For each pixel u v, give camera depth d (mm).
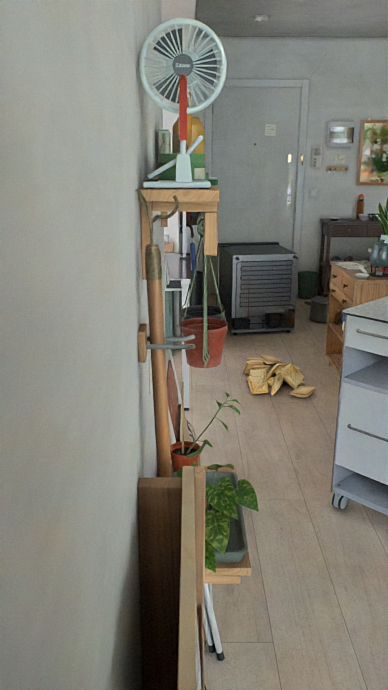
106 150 589
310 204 6236
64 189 390
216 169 6123
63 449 388
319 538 2416
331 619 1998
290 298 4999
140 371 1009
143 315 1074
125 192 766
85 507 472
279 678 1774
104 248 576
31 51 308
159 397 994
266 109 5952
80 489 450
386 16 4866
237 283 4914
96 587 529
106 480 592
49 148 348
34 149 314
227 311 5127
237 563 1179
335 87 5895
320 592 2120
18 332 285
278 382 3812
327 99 5928
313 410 3607
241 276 4868
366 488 2556
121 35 718
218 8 4616
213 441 3217
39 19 324
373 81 5882
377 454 2384
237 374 4182
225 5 4520
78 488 442
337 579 2185
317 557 2303
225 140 6038
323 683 1758
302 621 1989
